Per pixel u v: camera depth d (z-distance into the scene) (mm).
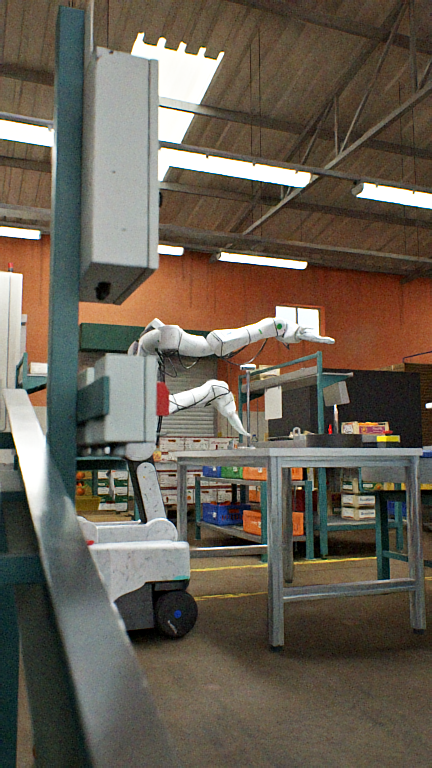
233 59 7823
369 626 2832
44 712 772
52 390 1190
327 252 7563
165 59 7774
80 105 1268
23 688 2088
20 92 8110
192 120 8846
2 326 7560
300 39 7622
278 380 5483
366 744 1670
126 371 1049
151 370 1063
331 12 7276
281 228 11768
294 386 5674
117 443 1053
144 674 2218
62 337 1207
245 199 10514
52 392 1190
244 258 8396
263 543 4559
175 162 4285
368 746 1658
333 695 2014
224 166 4373
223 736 1722
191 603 2693
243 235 7078
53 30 7236
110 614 603
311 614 3053
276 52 7769
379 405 7408
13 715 1387
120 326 11125
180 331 2796
